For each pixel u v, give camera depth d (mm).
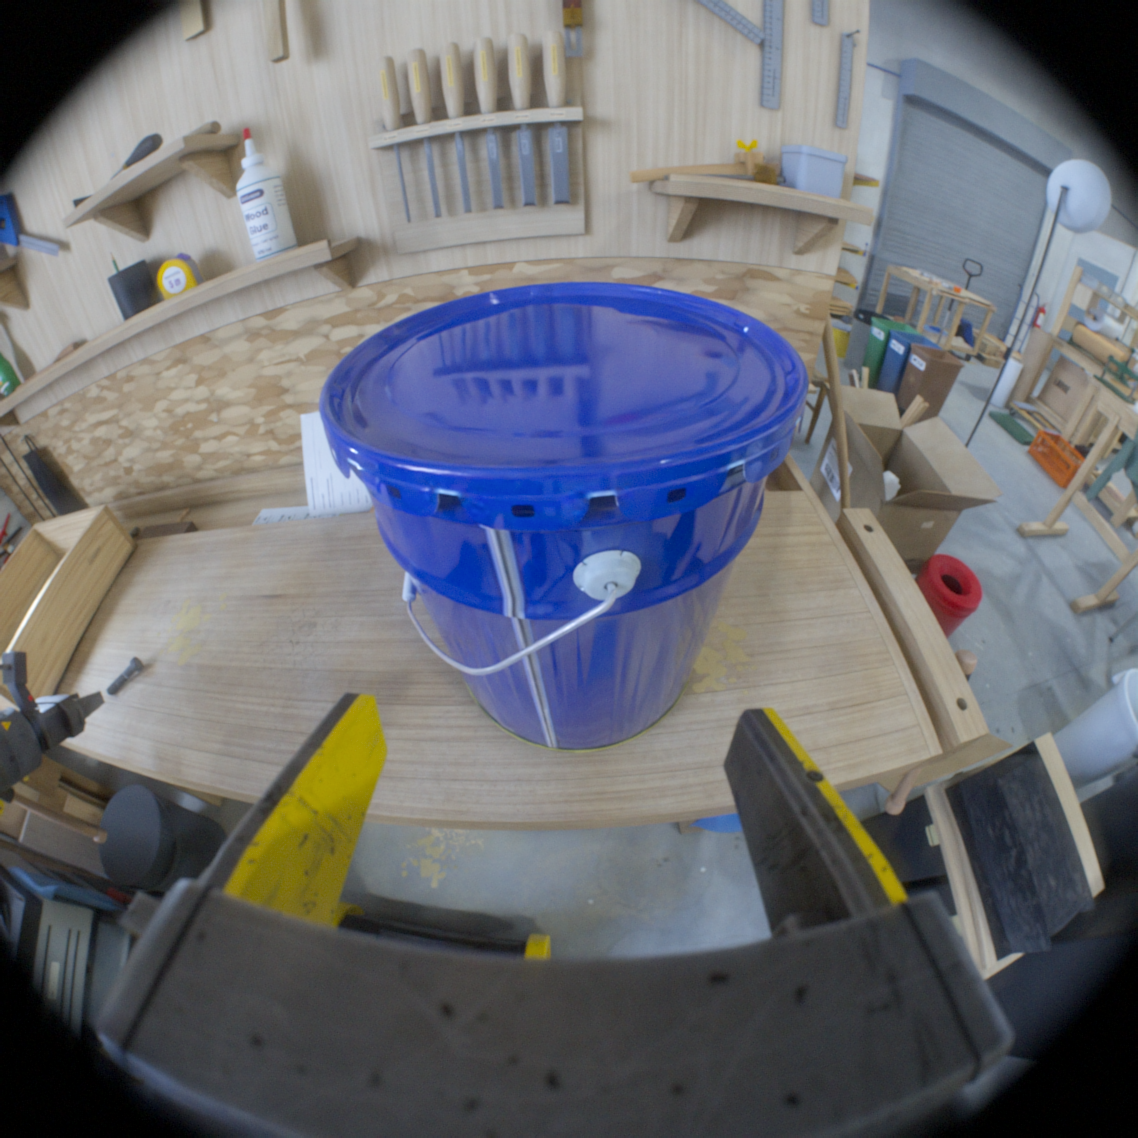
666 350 260
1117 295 1695
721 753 428
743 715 95
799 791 68
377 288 604
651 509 175
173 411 706
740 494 217
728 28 307
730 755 98
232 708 469
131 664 481
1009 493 2083
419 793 411
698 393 217
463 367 253
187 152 303
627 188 510
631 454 182
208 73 266
